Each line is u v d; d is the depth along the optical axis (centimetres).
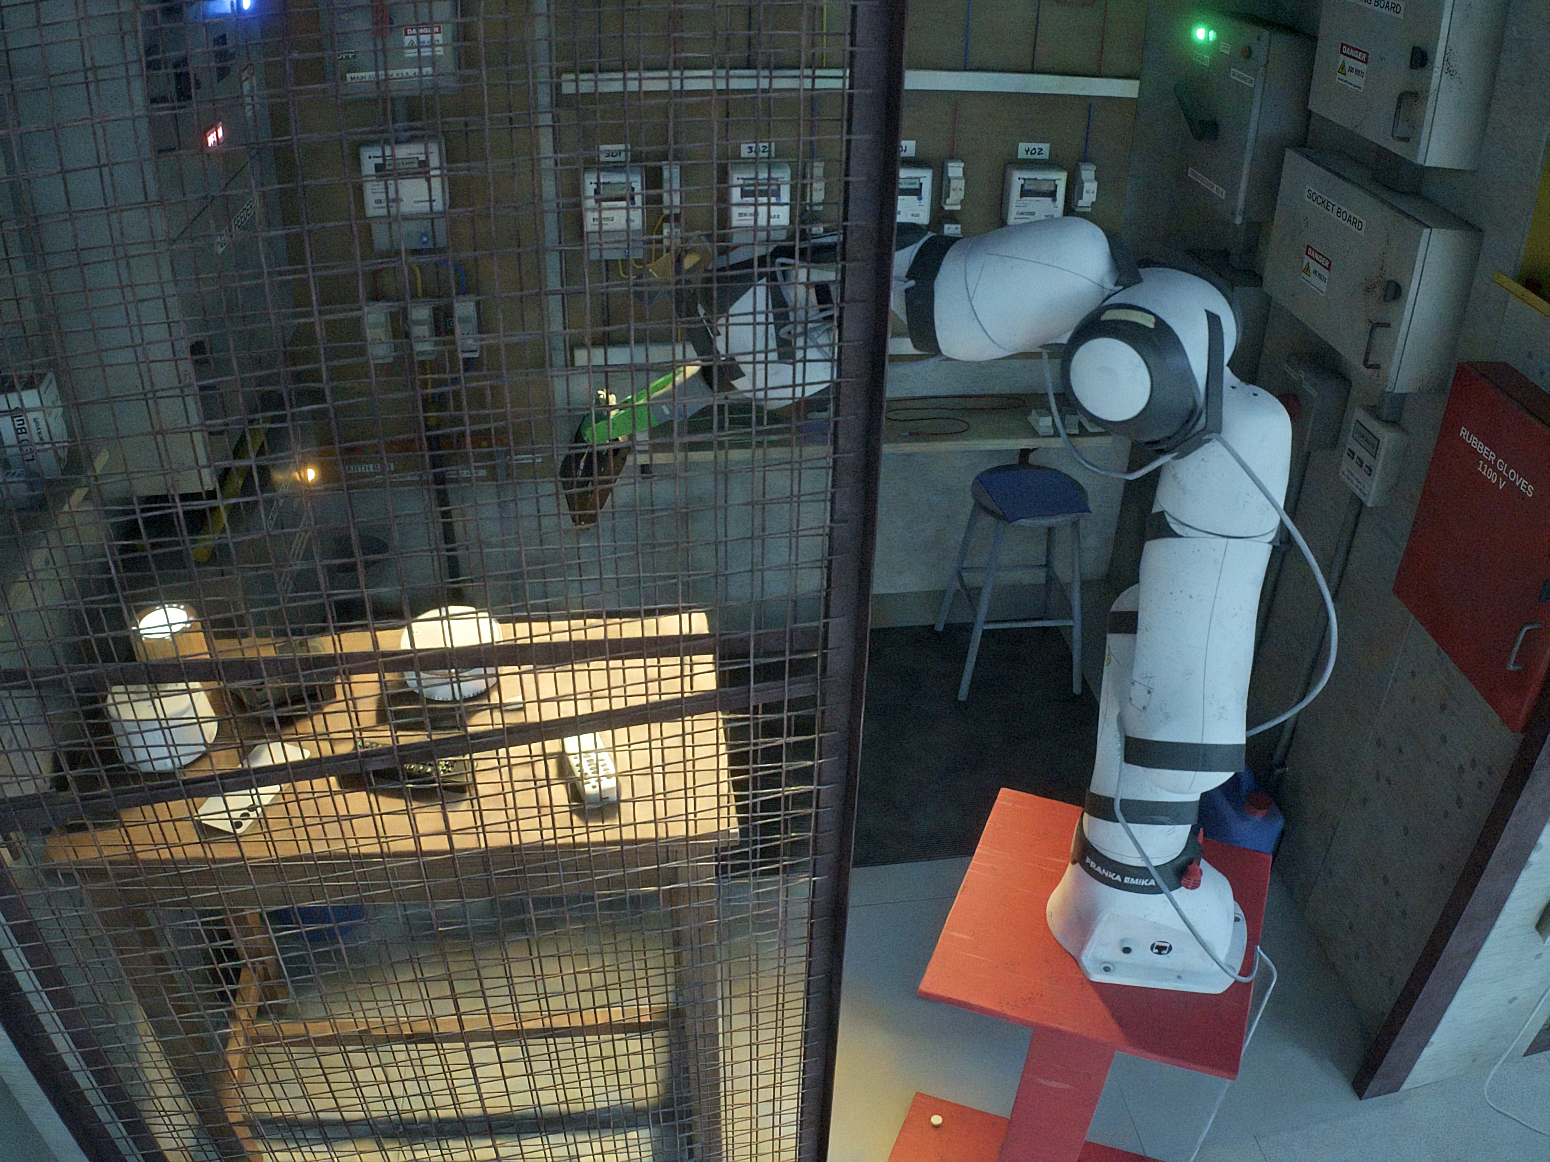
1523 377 163.3
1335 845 223.6
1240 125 216.9
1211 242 260.4
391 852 140.7
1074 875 130.2
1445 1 154.0
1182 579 105.7
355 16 220.4
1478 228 170.3
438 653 121.4
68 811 105.8
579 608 318.2
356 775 151.2
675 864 132.4
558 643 122.8
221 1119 170.2
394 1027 191.5
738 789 264.5
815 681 125.0
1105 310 97.1
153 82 142.5
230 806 144.0
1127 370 95.0
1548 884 171.6
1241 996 125.8
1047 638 312.8
